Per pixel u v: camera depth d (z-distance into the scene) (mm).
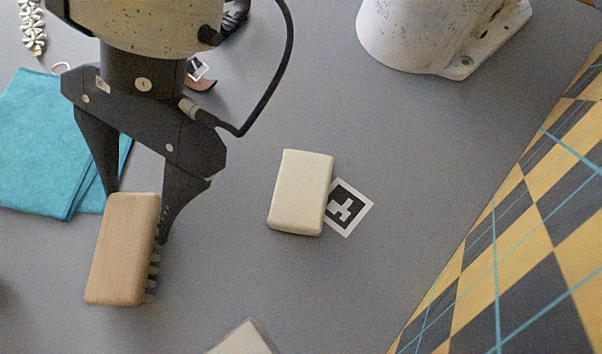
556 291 130
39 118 356
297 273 306
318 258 311
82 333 286
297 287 301
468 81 387
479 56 388
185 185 250
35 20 412
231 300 297
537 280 149
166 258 310
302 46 405
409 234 320
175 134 225
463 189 338
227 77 387
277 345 284
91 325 289
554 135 292
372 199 333
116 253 276
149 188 336
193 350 282
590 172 177
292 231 306
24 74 378
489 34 401
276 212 302
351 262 310
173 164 248
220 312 293
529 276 157
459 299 218
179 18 182
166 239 309
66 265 307
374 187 338
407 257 312
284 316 292
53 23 416
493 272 199
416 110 372
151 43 182
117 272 270
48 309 293
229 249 314
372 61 397
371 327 290
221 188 336
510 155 352
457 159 350
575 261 133
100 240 280
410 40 359
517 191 273
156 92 218
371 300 298
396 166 347
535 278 151
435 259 312
